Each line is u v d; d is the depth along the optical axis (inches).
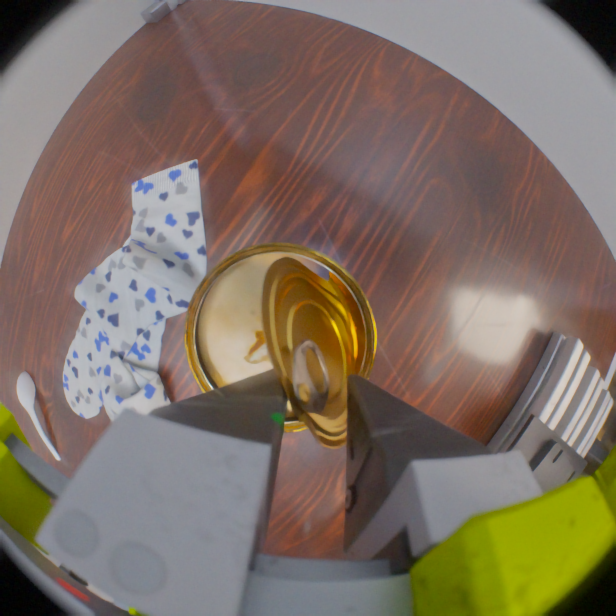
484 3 2.62
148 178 7.61
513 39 3.36
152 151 7.59
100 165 7.63
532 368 8.11
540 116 5.68
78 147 7.52
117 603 3.35
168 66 7.16
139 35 6.81
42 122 6.21
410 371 8.16
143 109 7.40
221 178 7.69
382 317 8.02
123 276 7.84
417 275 7.88
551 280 7.77
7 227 7.61
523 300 7.88
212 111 7.44
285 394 2.62
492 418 8.30
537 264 7.73
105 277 7.84
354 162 7.59
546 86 4.17
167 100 7.37
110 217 7.83
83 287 7.26
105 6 3.42
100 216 7.83
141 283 7.86
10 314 8.31
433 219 7.71
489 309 7.93
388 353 8.11
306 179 7.67
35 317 8.26
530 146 7.25
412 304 7.97
